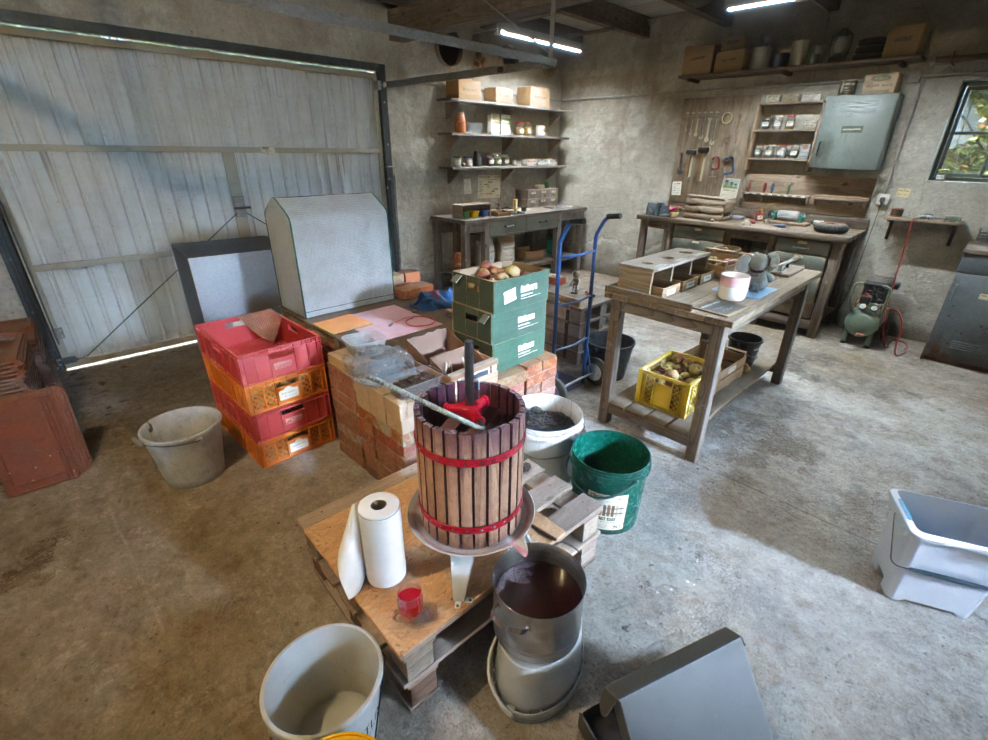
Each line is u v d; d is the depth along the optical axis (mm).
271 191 4008
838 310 4540
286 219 2550
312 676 1352
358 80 4228
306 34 3773
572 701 1410
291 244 2601
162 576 1793
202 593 1728
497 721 1357
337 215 2717
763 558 1919
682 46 4826
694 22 4689
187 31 3263
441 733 1327
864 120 3837
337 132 4218
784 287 2672
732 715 1205
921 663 1532
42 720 1341
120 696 1403
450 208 5285
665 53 4958
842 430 2819
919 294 4090
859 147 3907
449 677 1468
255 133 3794
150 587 1748
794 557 1926
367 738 1050
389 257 3024
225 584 1765
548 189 5989
